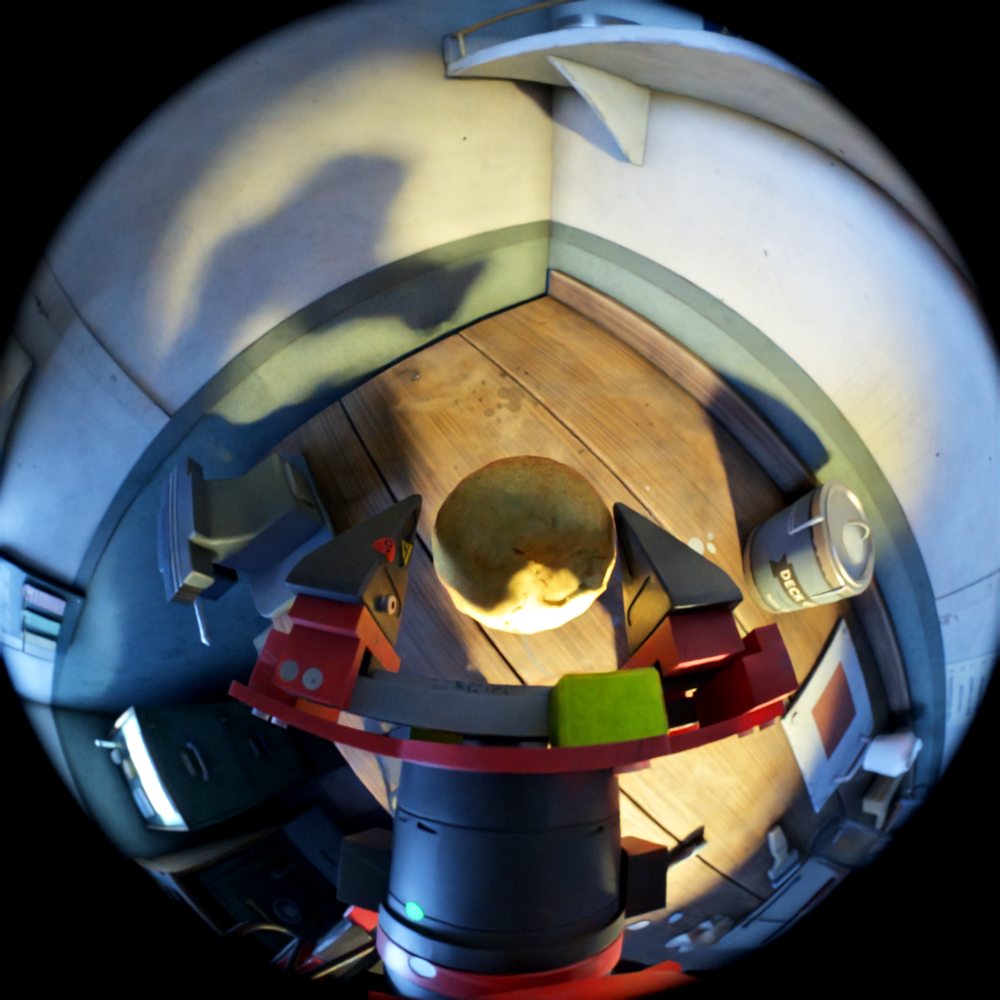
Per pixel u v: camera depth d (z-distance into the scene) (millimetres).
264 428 339
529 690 72
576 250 356
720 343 277
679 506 286
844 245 70
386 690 61
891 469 130
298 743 826
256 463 338
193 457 272
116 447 158
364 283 285
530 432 330
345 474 320
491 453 321
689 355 314
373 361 390
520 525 104
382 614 82
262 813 586
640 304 342
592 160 210
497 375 369
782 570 193
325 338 312
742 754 168
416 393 364
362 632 69
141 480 211
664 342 333
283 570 261
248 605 573
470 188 247
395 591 95
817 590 155
